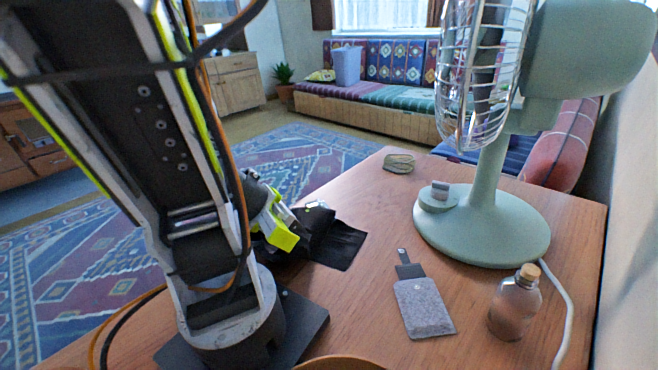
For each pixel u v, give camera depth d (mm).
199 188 231
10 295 1389
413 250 418
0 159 1988
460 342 300
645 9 245
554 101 313
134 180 192
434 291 350
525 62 294
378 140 2788
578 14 258
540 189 531
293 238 320
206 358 247
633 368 201
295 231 411
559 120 735
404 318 325
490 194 412
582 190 980
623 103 843
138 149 188
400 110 2562
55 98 129
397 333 313
